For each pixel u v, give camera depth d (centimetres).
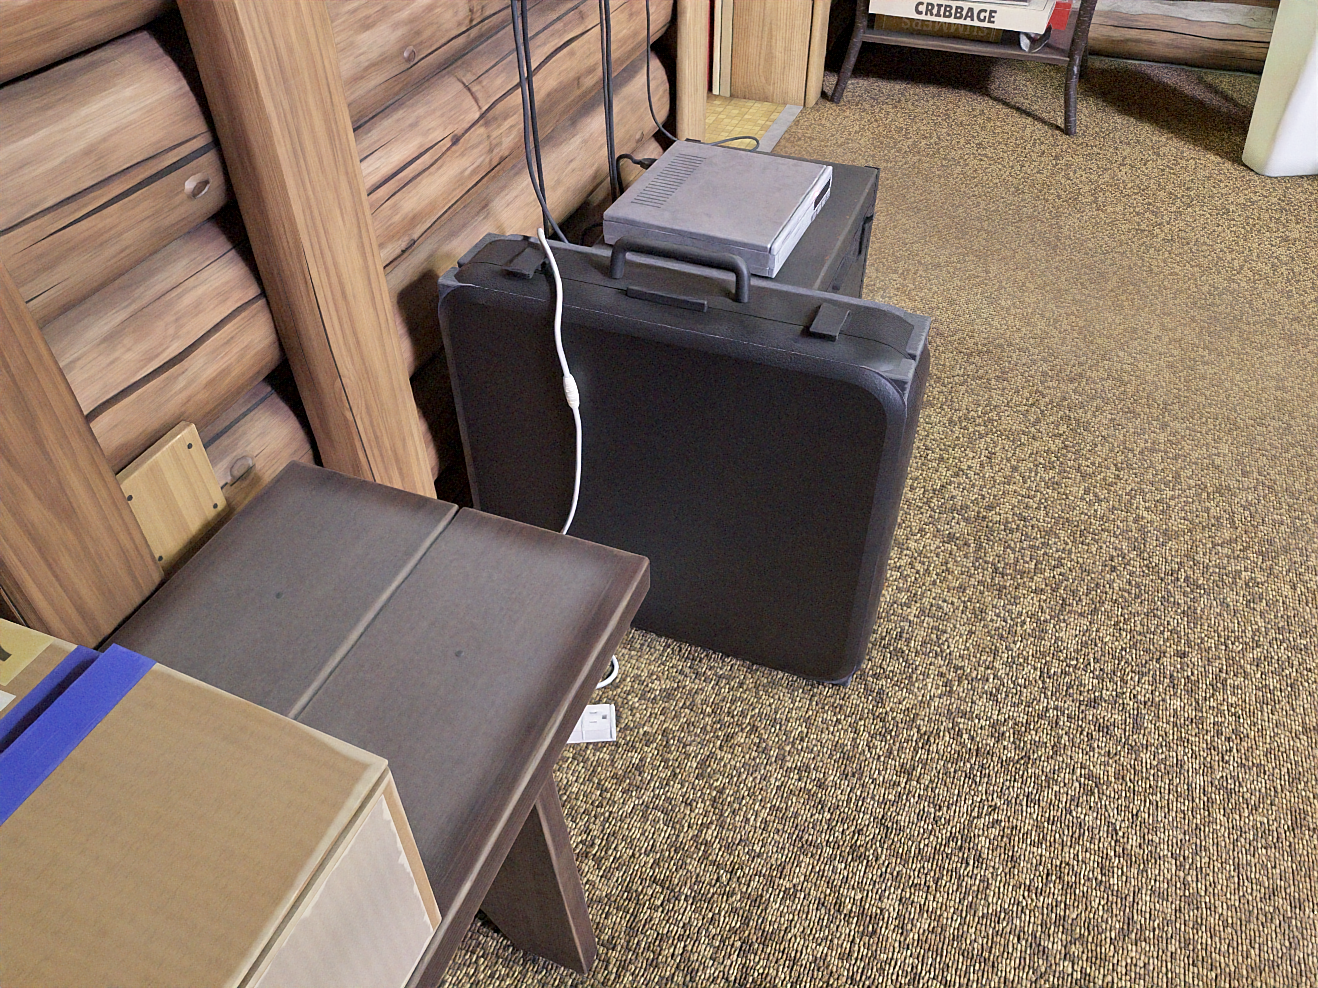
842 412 89.5
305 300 82.0
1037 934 95.1
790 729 112.3
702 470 100.5
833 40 270.1
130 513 68.3
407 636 67.4
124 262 71.6
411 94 104.3
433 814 57.6
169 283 77.8
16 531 60.1
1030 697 115.4
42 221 63.9
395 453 98.3
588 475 107.2
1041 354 166.9
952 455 147.6
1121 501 140.0
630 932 95.4
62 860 38.3
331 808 40.8
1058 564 131.1
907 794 106.2
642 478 104.4
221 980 35.8
